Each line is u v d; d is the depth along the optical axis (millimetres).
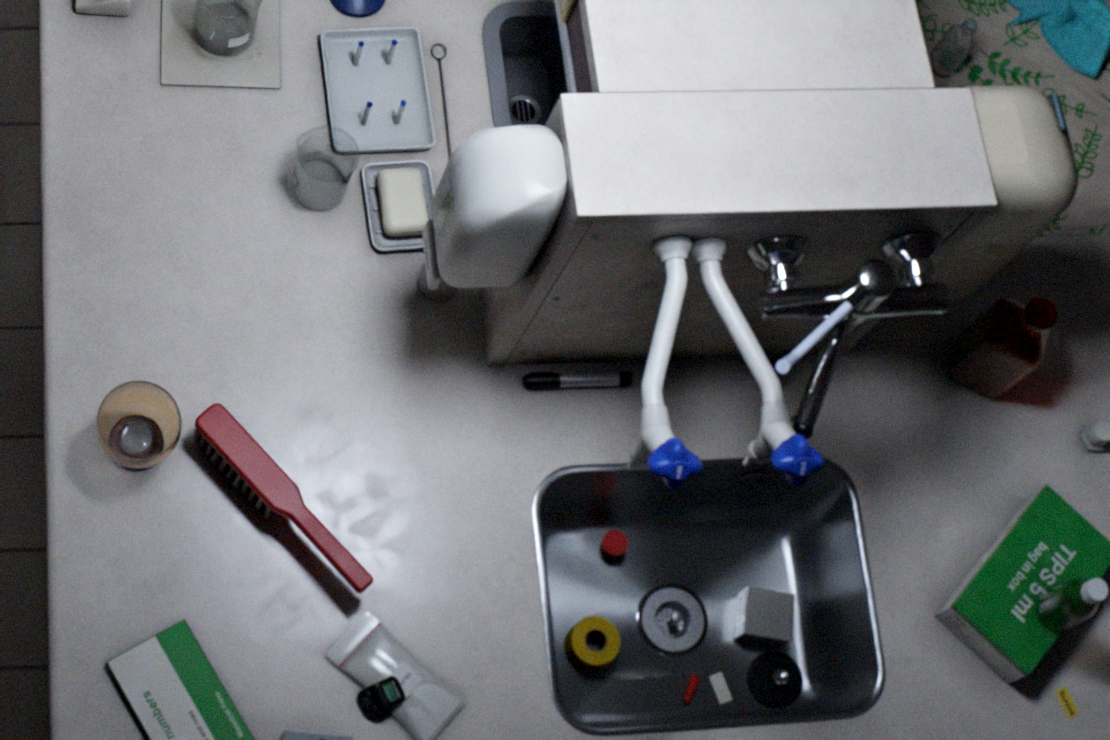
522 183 1986
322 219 2436
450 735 2156
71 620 2208
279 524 2263
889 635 2210
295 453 2302
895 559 2251
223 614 2215
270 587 2230
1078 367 2363
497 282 2139
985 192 1969
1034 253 2432
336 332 2370
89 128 2486
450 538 2259
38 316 3325
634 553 2407
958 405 2339
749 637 2334
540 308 2184
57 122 2489
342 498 2278
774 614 2333
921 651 2201
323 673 2186
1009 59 2558
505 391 2340
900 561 2250
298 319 2377
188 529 2259
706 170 1974
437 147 2484
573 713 2316
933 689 2181
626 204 1955
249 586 2230
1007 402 2341
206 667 2177
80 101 2502
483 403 2333
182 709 2155
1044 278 2417
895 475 2298
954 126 2002
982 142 1995
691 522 2422
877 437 2320
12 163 3450
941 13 2588
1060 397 2345
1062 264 2426
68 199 2442
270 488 2222
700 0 2063
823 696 2307
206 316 2376
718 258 2013
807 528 2395
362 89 2514
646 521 2418
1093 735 2154
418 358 2357
